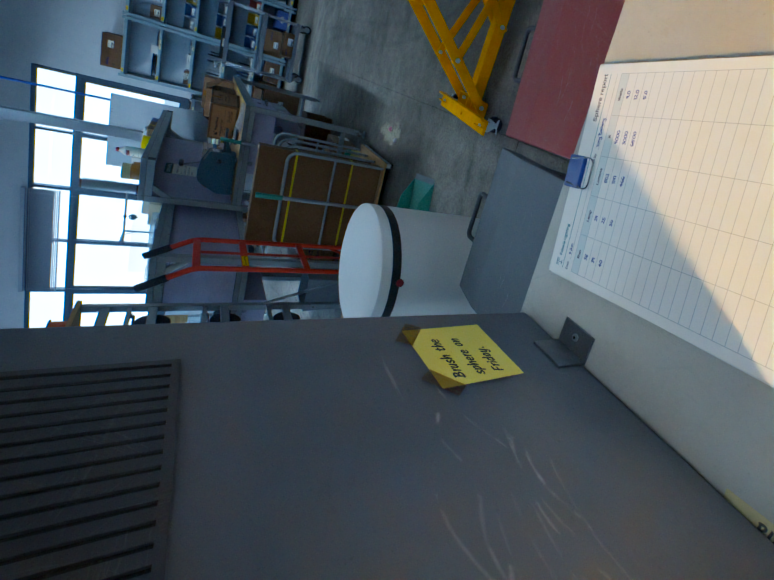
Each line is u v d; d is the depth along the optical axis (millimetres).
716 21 331
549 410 319
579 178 419
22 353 225
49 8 5461
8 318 6325
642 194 366
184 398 230
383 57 3258
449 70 1986
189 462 198
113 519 166
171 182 3144
